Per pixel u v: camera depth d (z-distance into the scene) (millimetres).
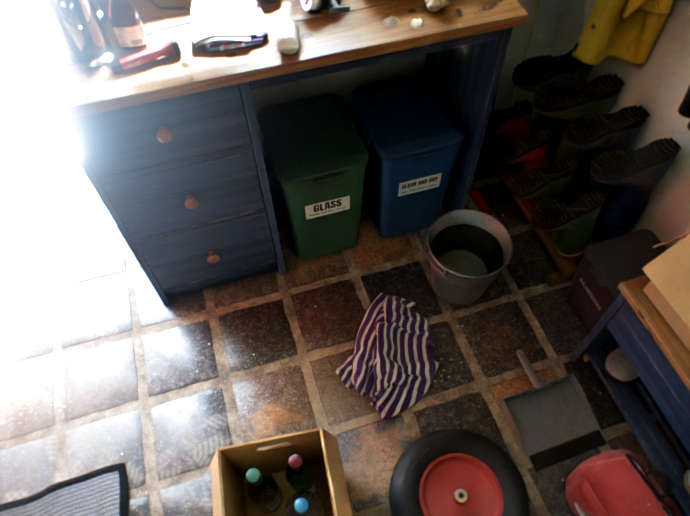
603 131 1583
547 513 1498
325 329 1820
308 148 1640
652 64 1587
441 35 1273
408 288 1904
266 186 1549
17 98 2497
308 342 1795
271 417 1657
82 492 1536
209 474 1569
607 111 1760
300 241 1869
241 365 1753
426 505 1449
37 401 1696
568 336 1793
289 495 1528
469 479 1495
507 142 1836
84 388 1718
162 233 1578
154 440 1626
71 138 1232
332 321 1837
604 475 1311
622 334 1454
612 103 1740
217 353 1780
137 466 1583
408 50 1321
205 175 1445
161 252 1643
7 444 1626
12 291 1922
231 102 1283
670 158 1536
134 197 1432
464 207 1941
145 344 1800
